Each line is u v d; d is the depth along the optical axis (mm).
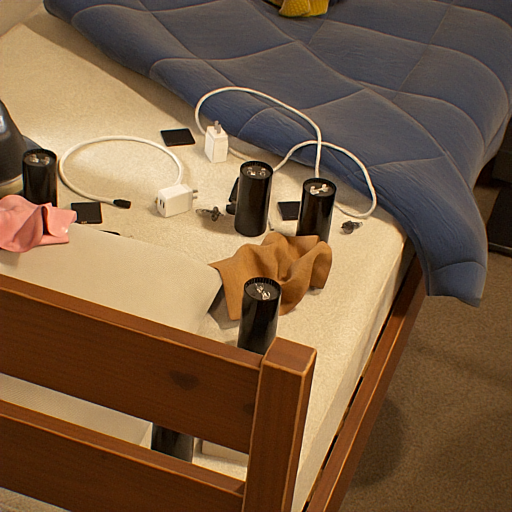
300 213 1881
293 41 2371
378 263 1916
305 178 2085
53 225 1675
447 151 2127
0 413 1340
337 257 1912
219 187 2041
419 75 2380
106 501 1359
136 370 1228
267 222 1971
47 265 1639
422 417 2434
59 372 1269
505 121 2482
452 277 1970
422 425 2416
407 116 2163
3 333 1265
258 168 1904
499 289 2793
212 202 2004
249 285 1667
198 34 2376
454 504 2260
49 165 1844
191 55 2281
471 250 1977
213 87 2174
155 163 2082
